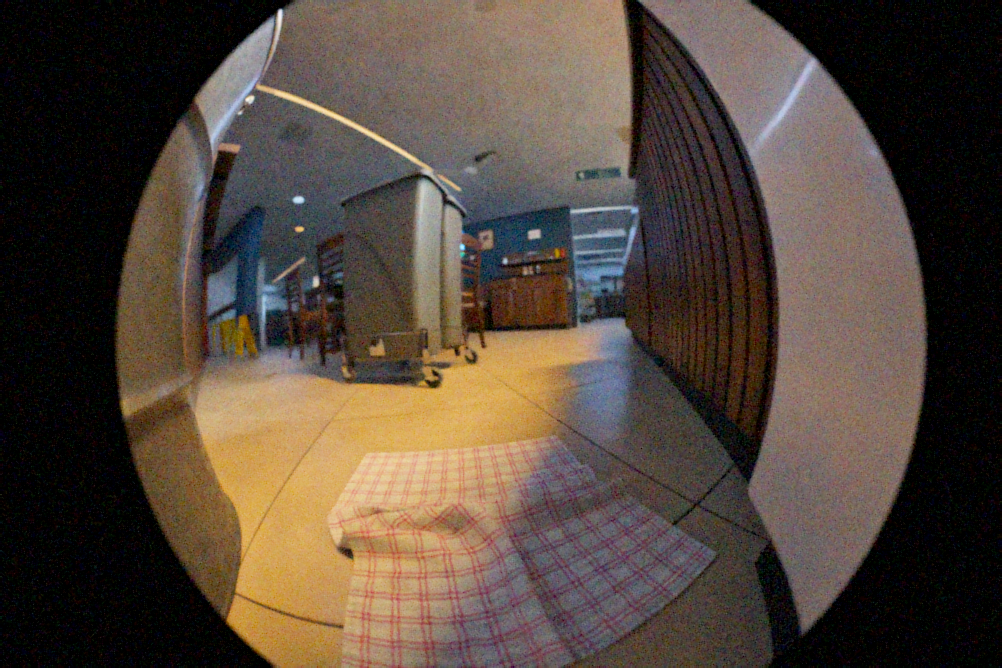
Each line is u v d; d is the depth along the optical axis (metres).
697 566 0.138
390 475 0.349
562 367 1.192
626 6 0.124
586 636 0.098
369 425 0.556
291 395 0.747
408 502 0.288
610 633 0.096
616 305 10.228
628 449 0.417
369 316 0.927
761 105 0.056
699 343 0.411
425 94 1.677
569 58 1.306
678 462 0.342
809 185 0.052
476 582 0.167
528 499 0.273
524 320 4.140
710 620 0.068
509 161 3.354
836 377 0.054
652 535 0.204
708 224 0.313
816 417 0.068
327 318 2.141
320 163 2.231
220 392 0.622
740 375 0.245
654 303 0.875
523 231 4.482
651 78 0.299
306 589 0.094
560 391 0.818
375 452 0.426
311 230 4.279
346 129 1.810
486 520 0.231
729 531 0.165
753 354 0.213
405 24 0.662
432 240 0.968
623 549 0.195
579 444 0.461
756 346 0.206
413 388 0.919
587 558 0.192
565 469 0.364
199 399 0.454
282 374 1.150
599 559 0.188
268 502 0.193
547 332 3.578
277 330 4.892
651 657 0.057
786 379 0.106
